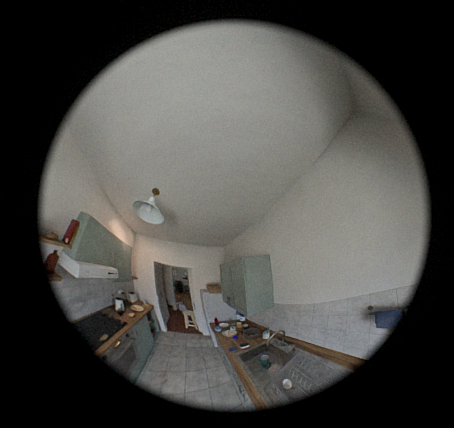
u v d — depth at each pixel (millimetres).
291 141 453
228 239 1919
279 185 837
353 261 177
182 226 1348
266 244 1107
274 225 1040
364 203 152
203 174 689
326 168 452
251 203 1041
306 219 675
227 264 1200
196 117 301
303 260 616
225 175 723
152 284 1171
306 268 559
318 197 568
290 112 247
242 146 525
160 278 1854
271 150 544
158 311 789
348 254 236
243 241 1612
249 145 519
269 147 524
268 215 1156
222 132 427
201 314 1251
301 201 740
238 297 814
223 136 453
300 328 223
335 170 368
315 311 244
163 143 381
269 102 219
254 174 731
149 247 1604
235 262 1007
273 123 357
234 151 555
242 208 1104
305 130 334
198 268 1920
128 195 621
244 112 307
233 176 738
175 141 406
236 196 935
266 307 656
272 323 530
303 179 713
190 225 1337
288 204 887
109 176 272
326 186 484
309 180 648
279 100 188
